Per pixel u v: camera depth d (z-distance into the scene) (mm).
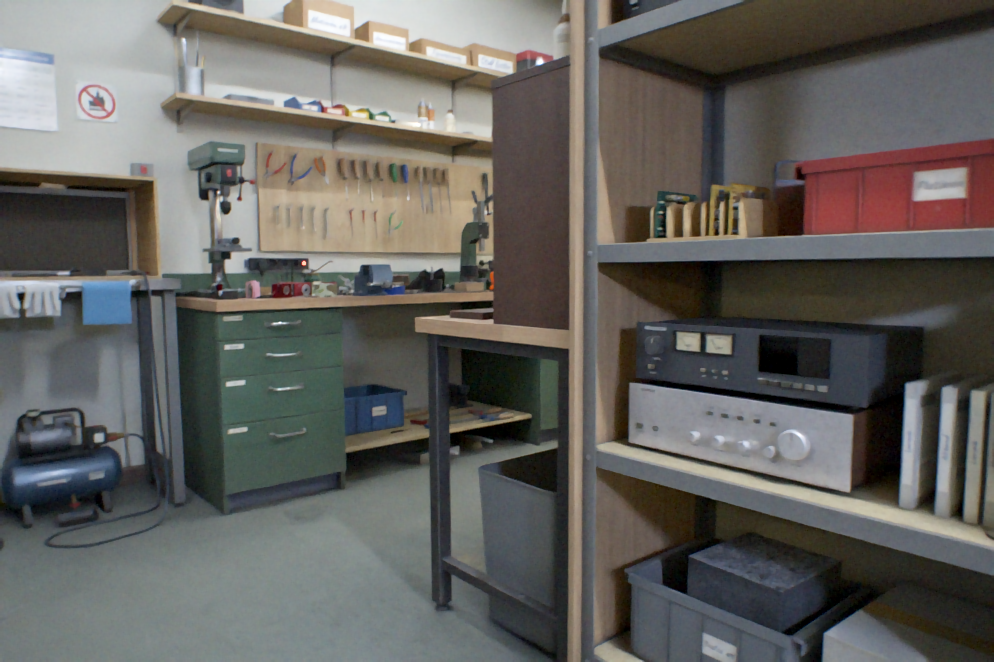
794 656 1167
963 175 931
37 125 2679
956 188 939
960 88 1225
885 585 1378
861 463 1096
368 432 3246
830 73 1398
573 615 1422
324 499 2786
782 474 1146
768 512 1102
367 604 1901
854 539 1421
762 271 1541
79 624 1785
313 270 3284
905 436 1013
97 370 2877
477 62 3739
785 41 1339
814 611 1275
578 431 1392
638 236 1471
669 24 1184
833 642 1100
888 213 1008
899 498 1064
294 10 3165
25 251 2557
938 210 958
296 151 3343
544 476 1946
